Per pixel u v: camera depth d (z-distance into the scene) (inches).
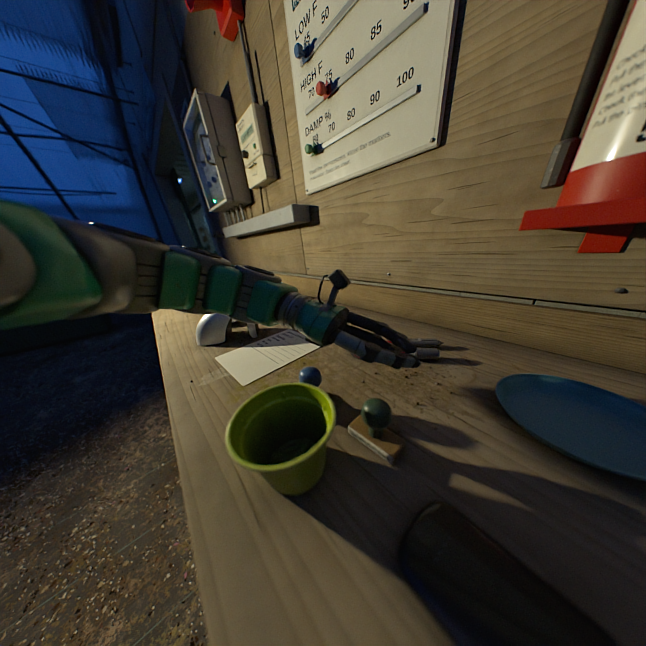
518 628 4.32
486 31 11.95
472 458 8.22
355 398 11.82
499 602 4.65
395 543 6.11
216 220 58.87
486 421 9.75
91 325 113.97
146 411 56.71
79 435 50.63
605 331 12.32
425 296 19.91
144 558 29.09
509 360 14.09
